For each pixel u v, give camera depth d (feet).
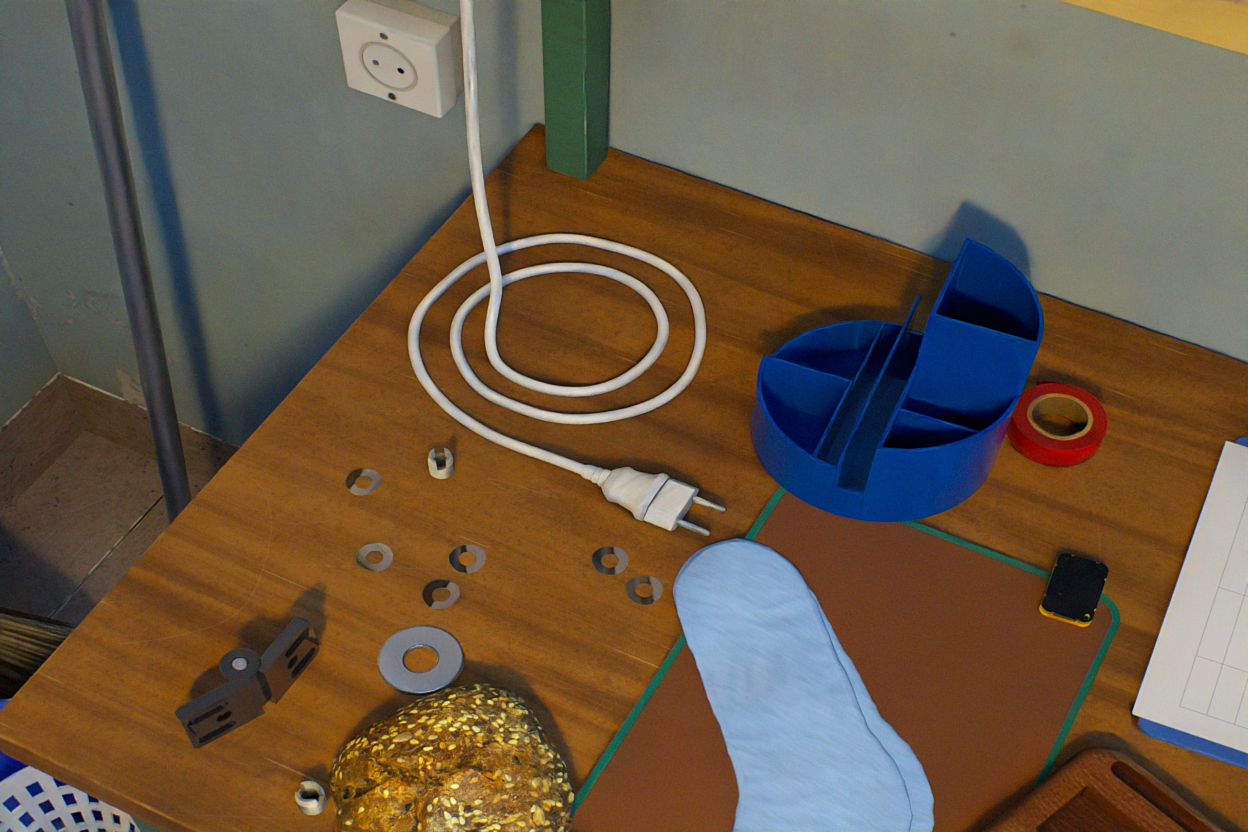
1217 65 2.940
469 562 3.141
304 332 5.185
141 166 4.839
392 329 3.484
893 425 3.063
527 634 3.049
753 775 2.857
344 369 3.418
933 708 2.950
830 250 3.630
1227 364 3.448
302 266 4.878
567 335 3.478
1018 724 2.933
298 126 4.332
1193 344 3.505
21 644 5.401
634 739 2.908
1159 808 2.815
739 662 2.985
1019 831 2.749
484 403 3.369
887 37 3.223
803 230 3.665
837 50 3.306
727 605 3.056
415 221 4.435
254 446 3.299
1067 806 2.828
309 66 4.111
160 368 4.674
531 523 3.195
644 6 3.446
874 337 3.415
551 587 3.110
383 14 3.711
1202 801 2.864
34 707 2.951
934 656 3.013
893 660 3.007
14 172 5.209
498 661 3.015
